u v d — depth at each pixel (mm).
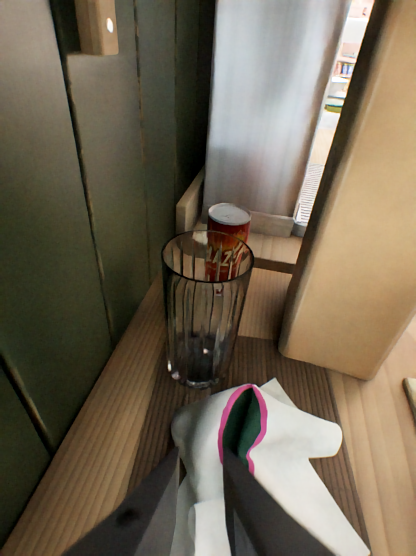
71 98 215
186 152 526
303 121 468
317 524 231
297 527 69
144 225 395
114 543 64
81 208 249
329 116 1588
